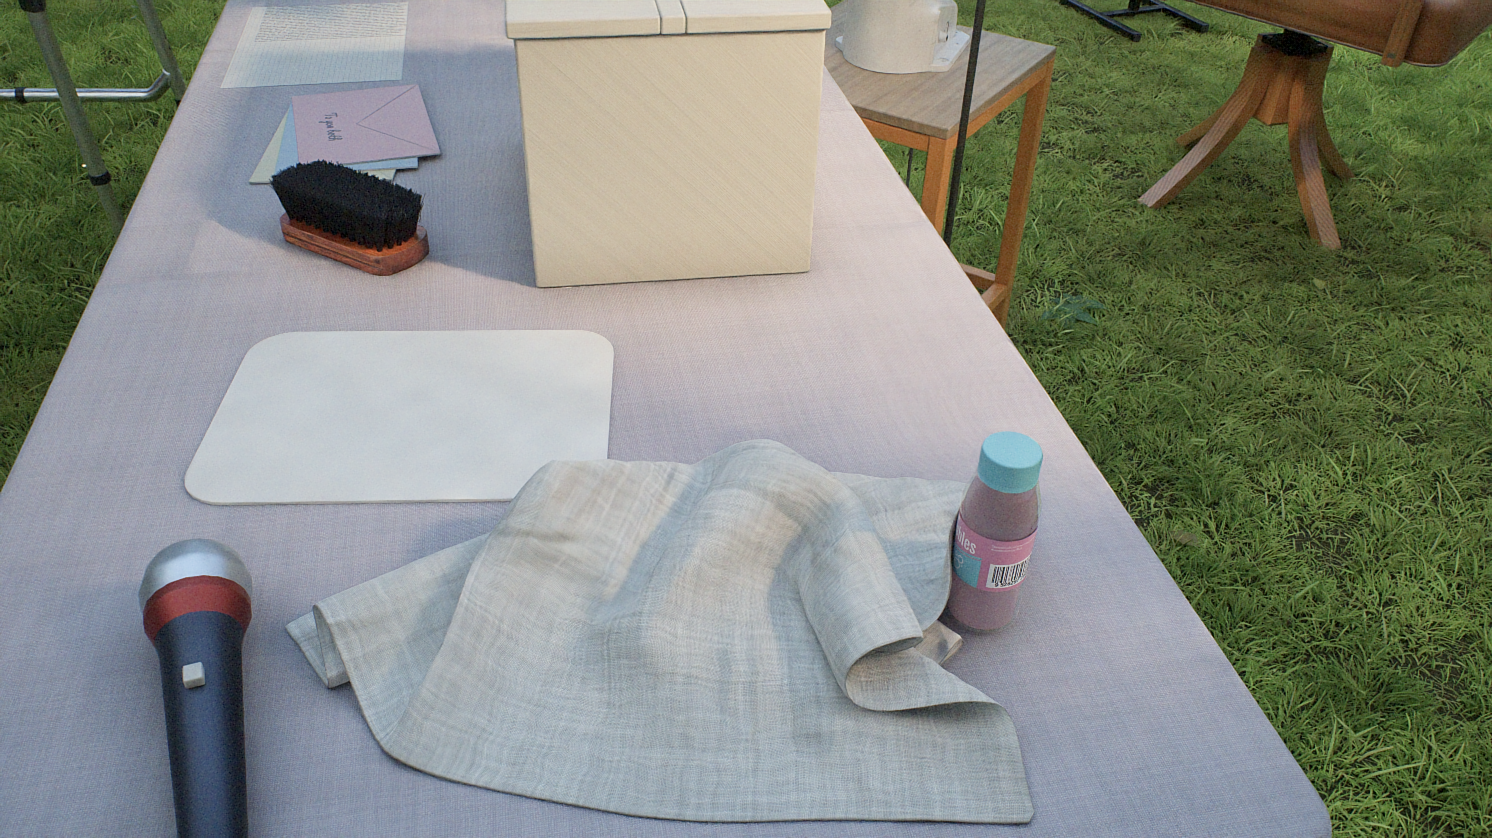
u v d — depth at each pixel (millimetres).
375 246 865
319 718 545
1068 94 3115
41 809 504
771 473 600
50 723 539
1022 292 2317
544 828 502
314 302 832
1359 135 2931
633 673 550
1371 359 2151
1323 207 2498
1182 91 3156
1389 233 2536
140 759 525
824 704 541
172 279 852
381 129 1051
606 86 771
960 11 3640
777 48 773
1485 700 1525
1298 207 2613
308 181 874
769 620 579
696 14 750
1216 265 2405
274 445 700
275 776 519
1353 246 2498
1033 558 641
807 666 556
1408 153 2865
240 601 560
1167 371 2092
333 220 866
